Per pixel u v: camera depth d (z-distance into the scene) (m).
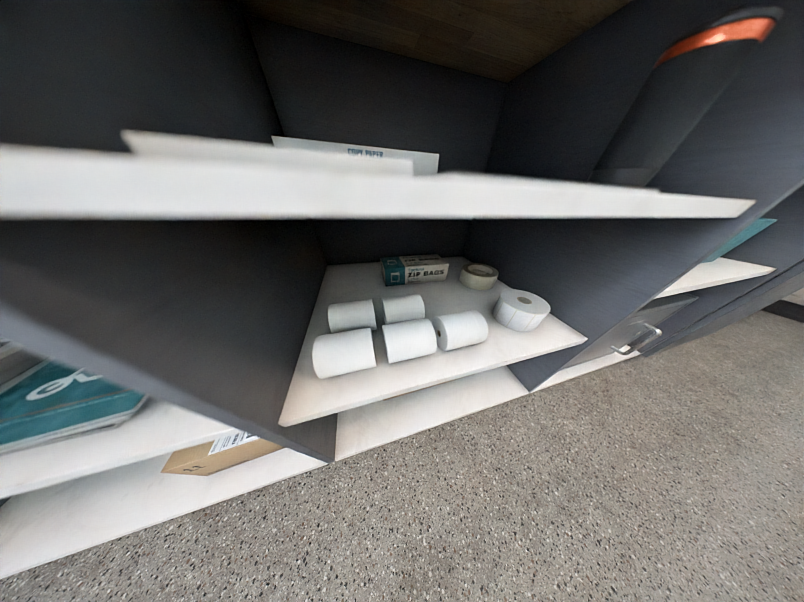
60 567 0.305
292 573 0.309
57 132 0.079
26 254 0.067
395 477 0.417
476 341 0.283
